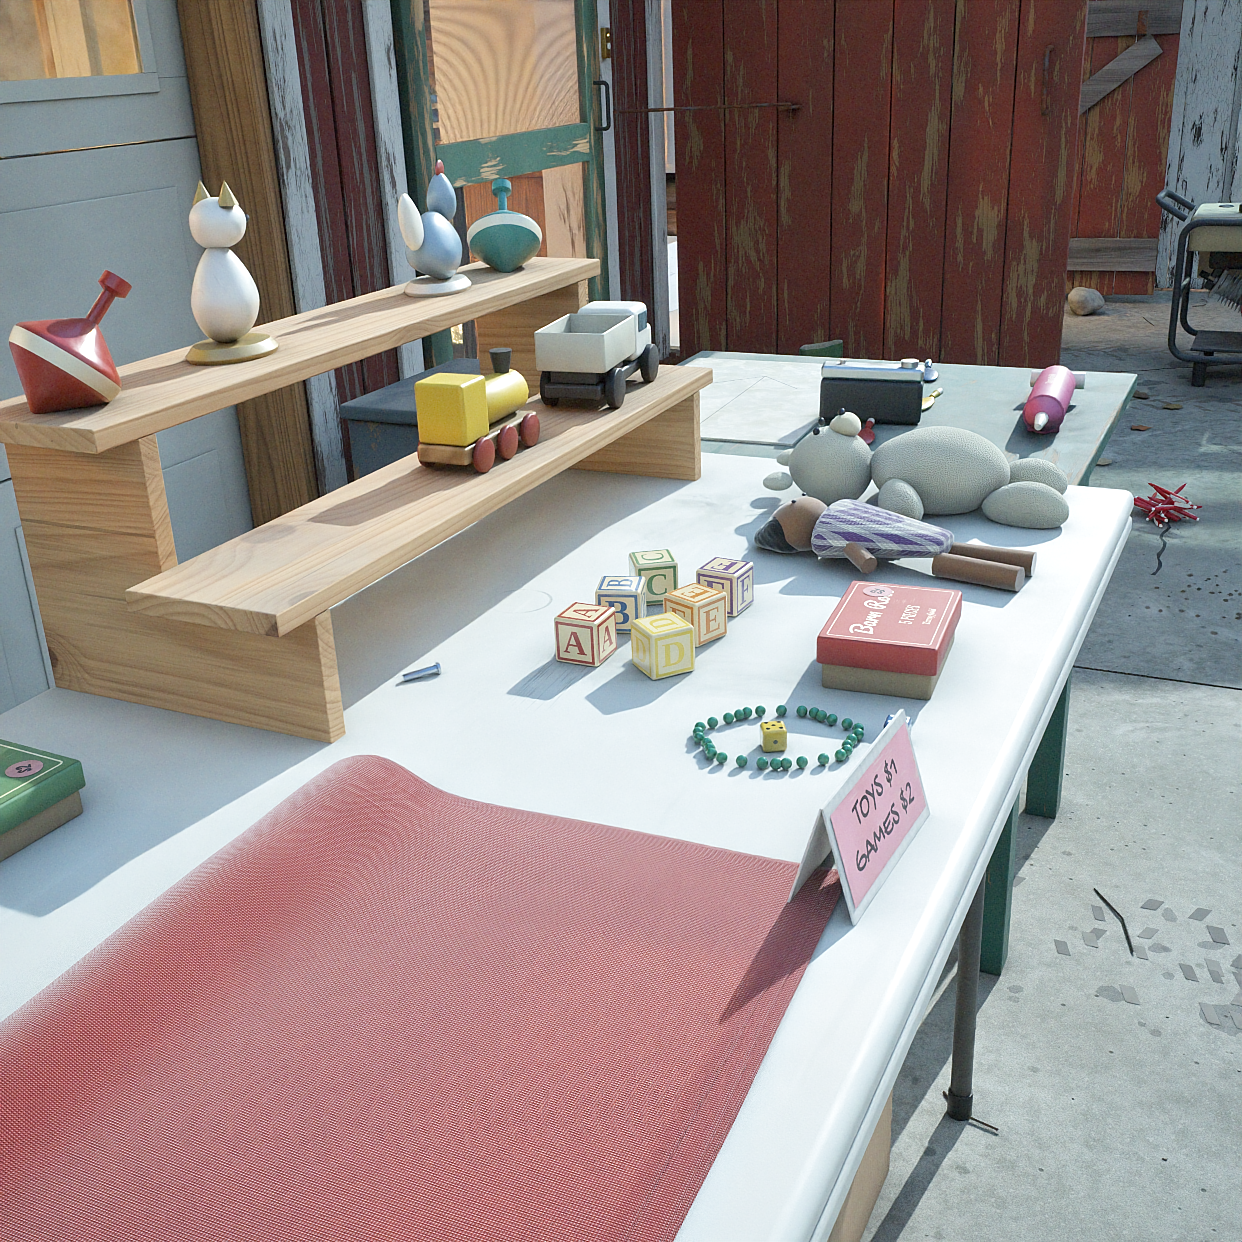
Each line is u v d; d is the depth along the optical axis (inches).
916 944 31.35
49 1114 26.63
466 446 49.32
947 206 158.16
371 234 122.15
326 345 48.49
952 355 163.78
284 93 108.59
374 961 31.11
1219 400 187.10
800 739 40.48
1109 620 120.65
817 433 58.80
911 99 156.02
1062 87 147.87
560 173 159.47
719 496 61.98
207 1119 26.69
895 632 42.89
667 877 33.74
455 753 40.54
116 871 35.40
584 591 52.00
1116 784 94.91
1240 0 240.87
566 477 65.61
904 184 159.66
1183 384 195.92
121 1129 26.52
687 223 174.79
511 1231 23.90
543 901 33.00
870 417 74.37
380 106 119.83
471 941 31.64
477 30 132.03
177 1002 29.63
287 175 110.11
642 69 166.19
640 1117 26.29
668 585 50.21
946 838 35.26
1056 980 75.86
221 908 31.94
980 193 155.84
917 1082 68.99
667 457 64.43
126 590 40.56
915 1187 62.79
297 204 111.64
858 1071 27.63
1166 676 110.03
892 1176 63.44
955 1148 64.86
